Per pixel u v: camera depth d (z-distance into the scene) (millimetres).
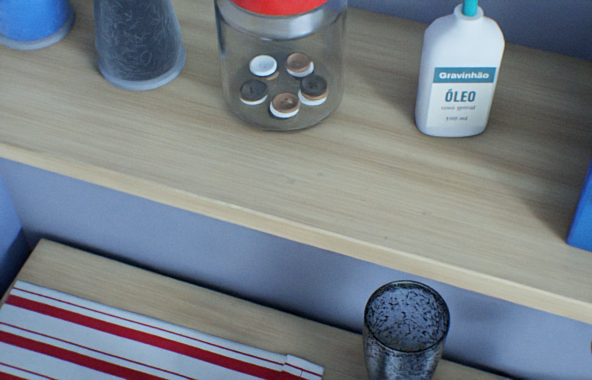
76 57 627
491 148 569
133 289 1008
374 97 598
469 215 536
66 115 592
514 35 627
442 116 558
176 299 999
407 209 540
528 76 609
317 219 536
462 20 510
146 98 601
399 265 529
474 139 574
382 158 565
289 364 940
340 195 547
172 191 553
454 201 543
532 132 577
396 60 620
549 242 523
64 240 1074
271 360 949
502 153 566
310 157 566
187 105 596
